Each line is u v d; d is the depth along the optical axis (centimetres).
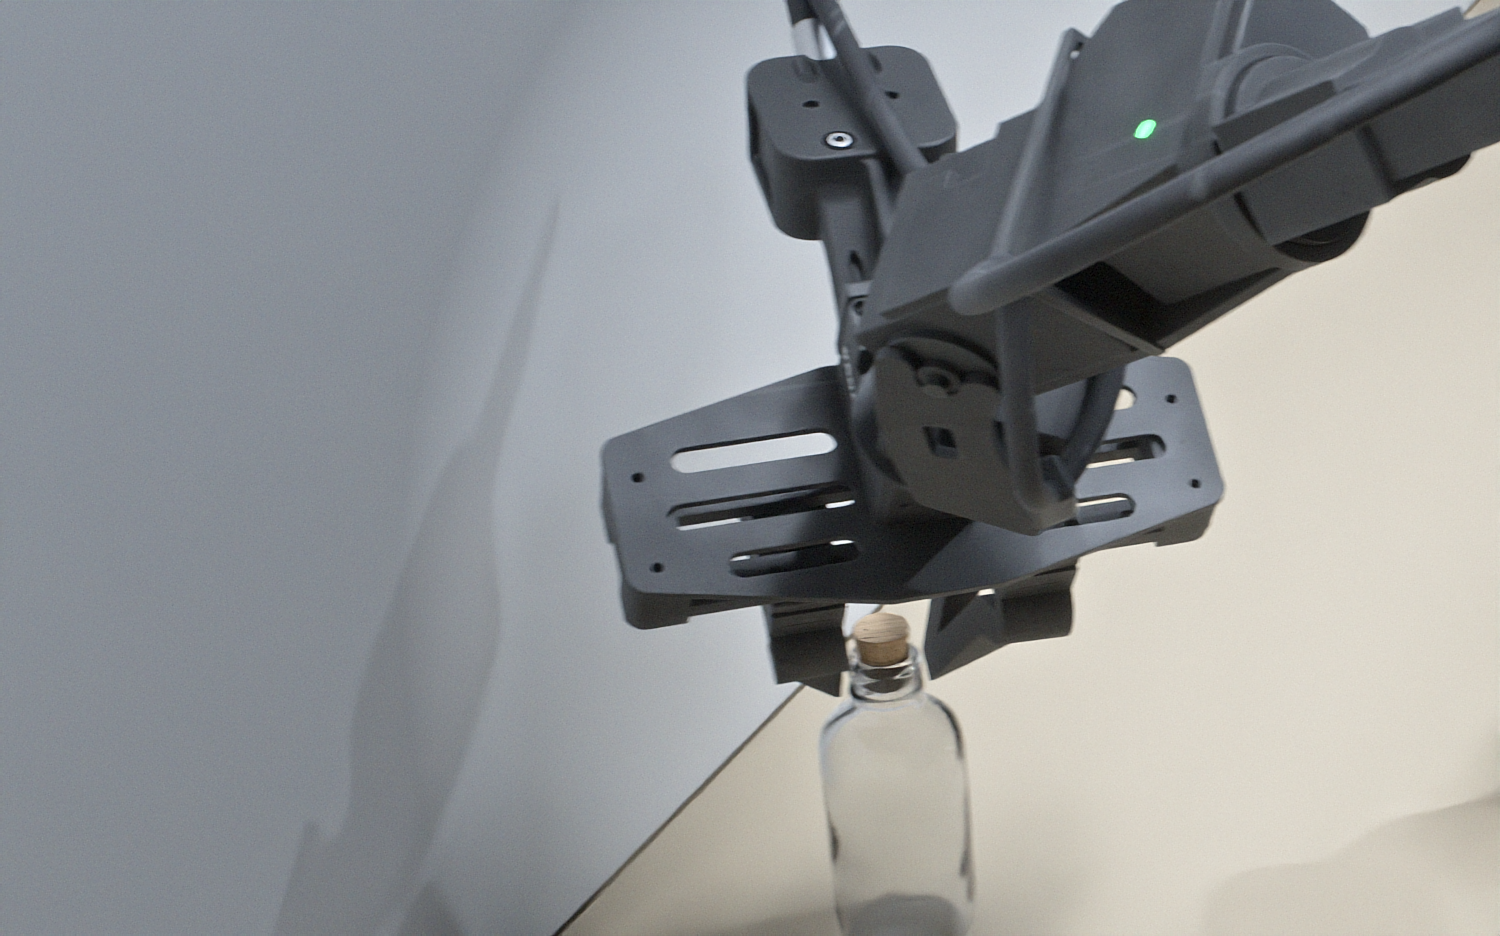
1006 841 102.5
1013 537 86.1
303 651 84.6
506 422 91.0
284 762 84.8
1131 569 115.8
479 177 87.8
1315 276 134.8
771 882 100.6
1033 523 78.6
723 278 100.1
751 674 106.3
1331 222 67.6
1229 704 108.9
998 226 73.1
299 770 85.4
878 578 84.8
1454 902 100.2
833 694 94.8
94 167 74.3
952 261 73.8
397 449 86.7
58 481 75.2
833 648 88.1
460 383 88.7
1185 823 103.4
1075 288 73.3
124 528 77.5
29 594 75.0
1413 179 67.2
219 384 79.7
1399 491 120.5
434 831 91.5
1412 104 65.5
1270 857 101.9
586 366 94.2
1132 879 100.9
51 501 75.1
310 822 86.2
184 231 77.5
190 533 79.7
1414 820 103.6
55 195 73.4
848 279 85.4
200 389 79.1
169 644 79.8
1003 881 100.8
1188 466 88.1
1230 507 119.4
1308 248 70.1
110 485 76.8
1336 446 123.2
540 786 96.1
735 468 85.1
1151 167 69.9
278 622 83.5
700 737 104.1
